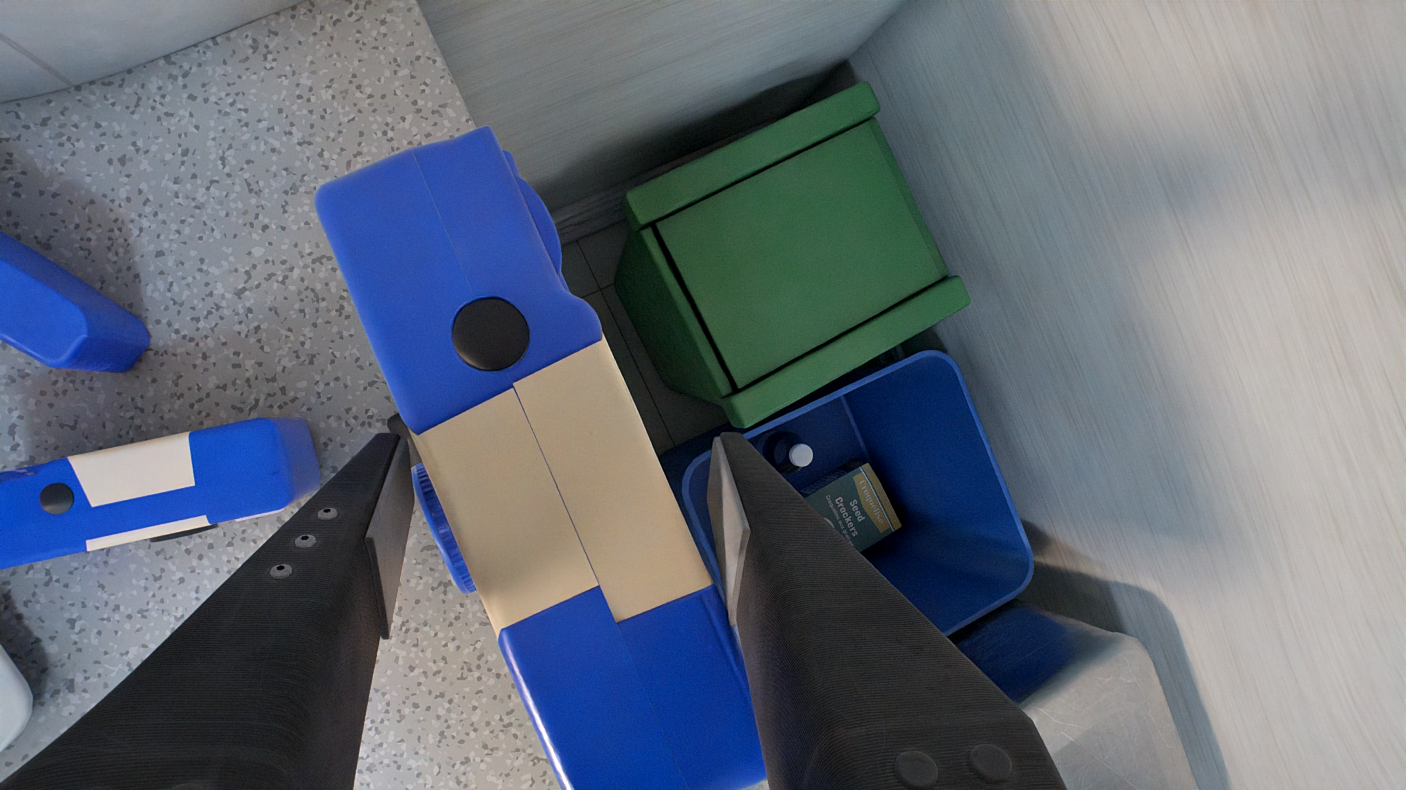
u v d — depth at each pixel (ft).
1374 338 1.898
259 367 1.158
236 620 0.315
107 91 1.109
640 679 0.422
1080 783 2.798
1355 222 1.821
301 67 1.173
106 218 1.108
